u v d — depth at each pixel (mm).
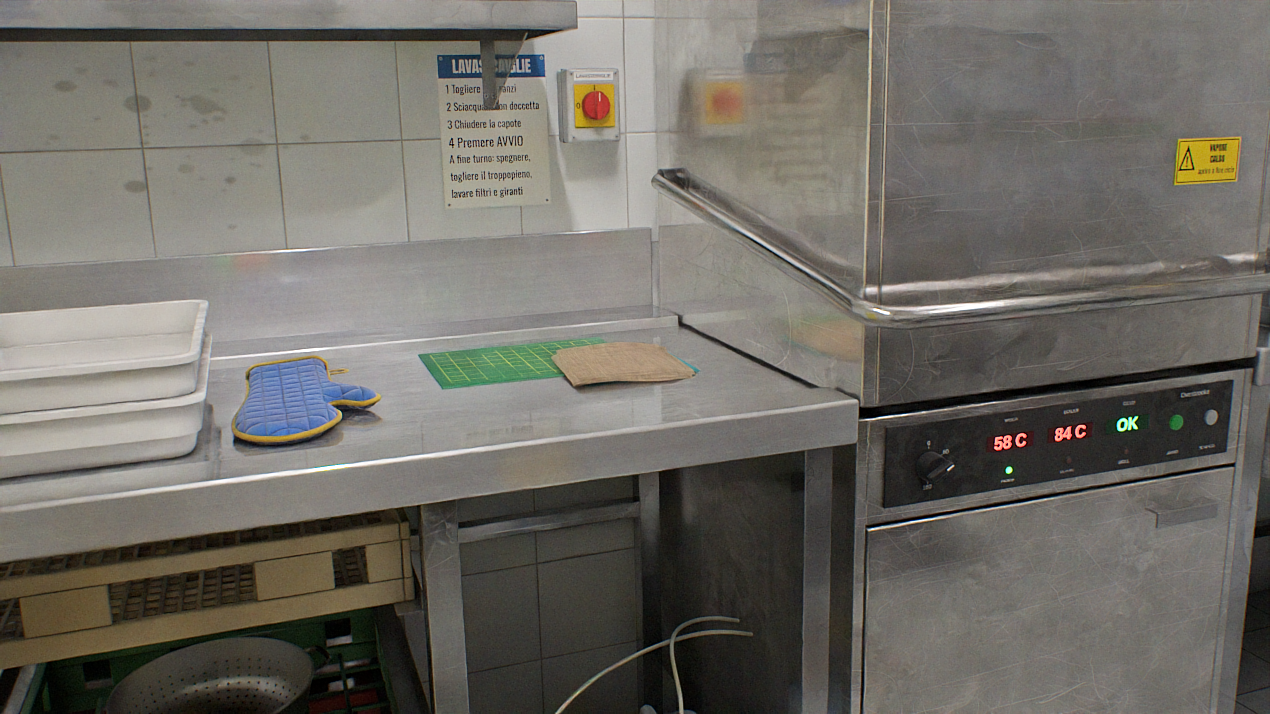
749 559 1707
